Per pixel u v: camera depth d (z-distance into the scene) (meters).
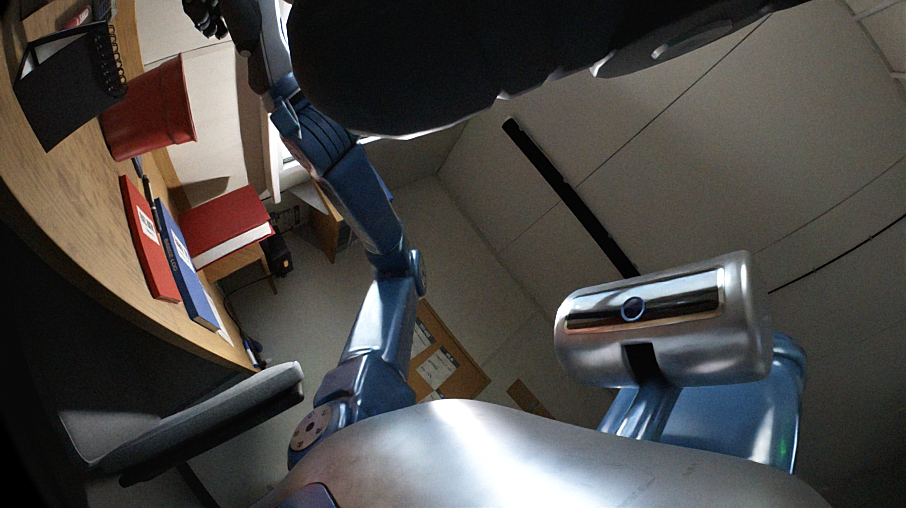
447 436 0.156
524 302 2.124
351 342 0.427
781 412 0.249
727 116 1.054
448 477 0.121
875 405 0.846
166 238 0.432
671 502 0.078
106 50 0.086
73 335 0.173
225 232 0.726
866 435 0.884
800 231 1.009
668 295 0.239
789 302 1.121
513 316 2.024
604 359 0.271
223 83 0.603
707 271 0.226
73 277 0.099
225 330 0.698
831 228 0.913
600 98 1.354
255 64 0.250
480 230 2.212
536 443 0.139
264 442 0.950
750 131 1.018
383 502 0.108
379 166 1.652
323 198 1.246
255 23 0.225
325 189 0.402
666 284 0.249
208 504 0.600
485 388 1.677
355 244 1.710
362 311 0.504
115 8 0.177
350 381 0.323
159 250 0.353
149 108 0.258
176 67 0.280
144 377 0.531
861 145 0.736
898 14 0.319
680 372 0.222
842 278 0.923
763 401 0.273
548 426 0.161
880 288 0.798
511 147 1.771
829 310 0.993
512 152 1.781
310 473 0.136
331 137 0.327
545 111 1.550
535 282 2.092
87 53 0.069
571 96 1.434
